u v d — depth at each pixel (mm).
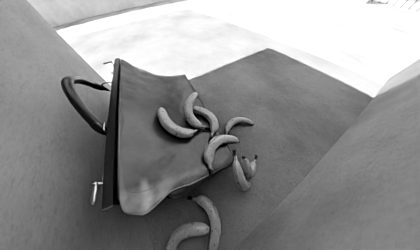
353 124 477
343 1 2023
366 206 166
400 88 428
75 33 1568
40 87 243
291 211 280
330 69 738
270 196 360
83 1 1963
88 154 278
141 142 255
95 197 150
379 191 171
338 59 814
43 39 321
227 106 589
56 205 167
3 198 120
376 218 143
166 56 940
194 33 1217
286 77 705
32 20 310
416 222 110
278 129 498
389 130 276
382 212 144
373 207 158
